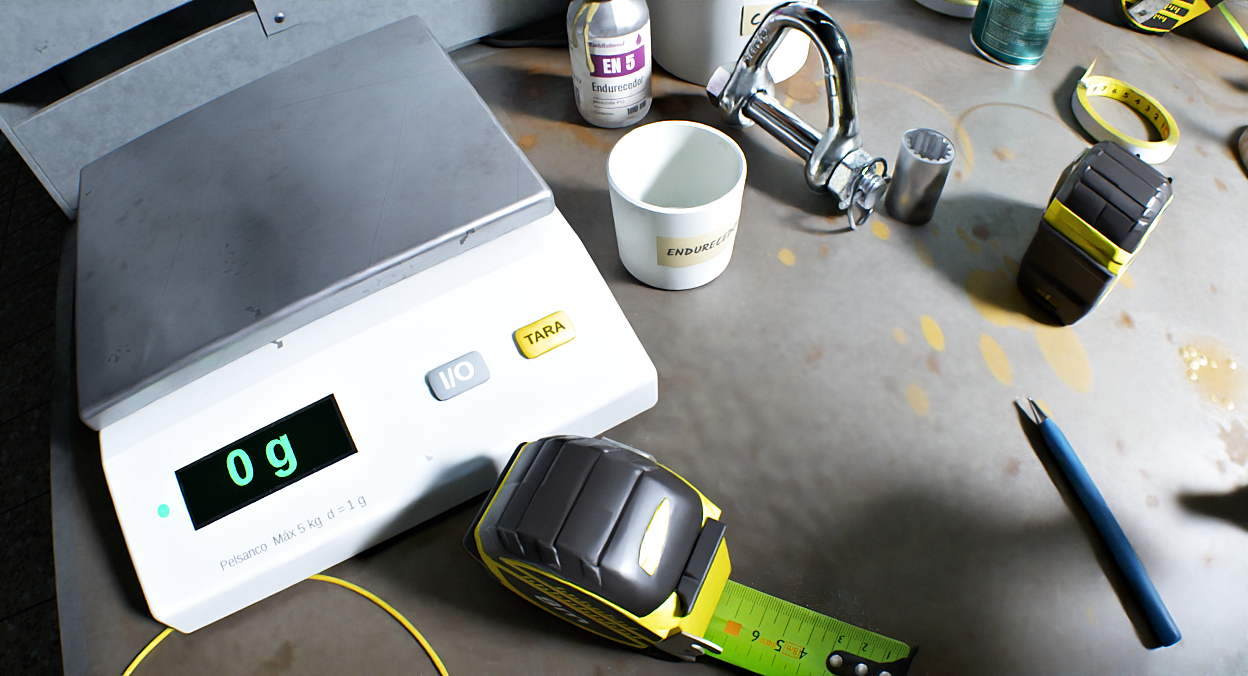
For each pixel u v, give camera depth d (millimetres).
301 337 301
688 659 261
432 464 285
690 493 234
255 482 275
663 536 223
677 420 329
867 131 437
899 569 283
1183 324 341
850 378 336
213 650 274
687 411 332
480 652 274
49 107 378
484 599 287
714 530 232
